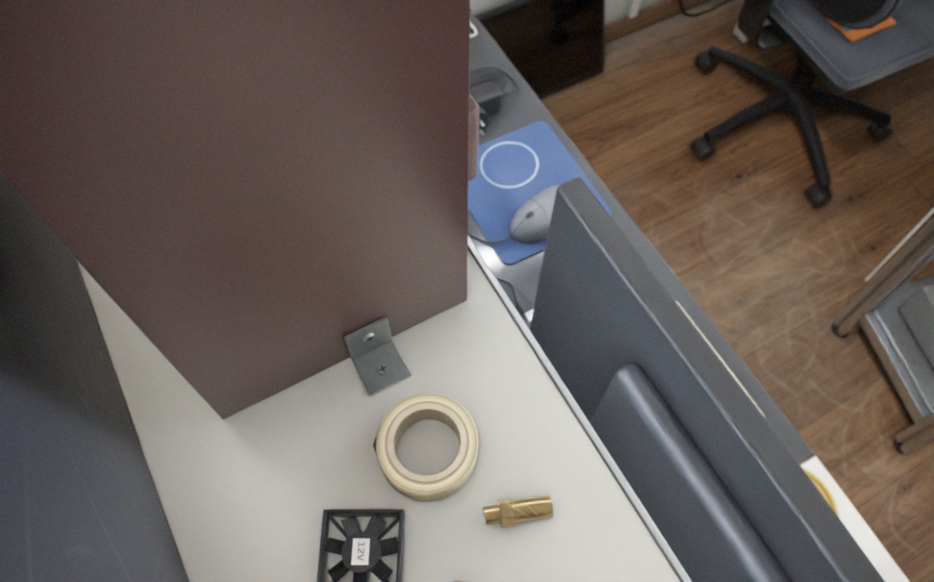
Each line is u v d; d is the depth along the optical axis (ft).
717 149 6.434
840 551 1.386
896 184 6.277
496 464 1.277
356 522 1.217
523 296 3.060
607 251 1.697
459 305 1.422
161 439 1.294
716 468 1.660
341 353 1.333
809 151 6.061
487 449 1.290
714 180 6.278
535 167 3.395
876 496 5.030
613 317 1.811
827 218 6.105
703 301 5.734
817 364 5.492
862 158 6.404
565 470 1.274
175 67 0.677
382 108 0.863
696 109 6.645
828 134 6.525
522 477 1.267
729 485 1.638
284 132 0.814
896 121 6.608
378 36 0.771
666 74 6.841
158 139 0.734
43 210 0.731
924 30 5.046
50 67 0.612
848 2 4.486
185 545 1.210
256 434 1.299
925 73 6.895
